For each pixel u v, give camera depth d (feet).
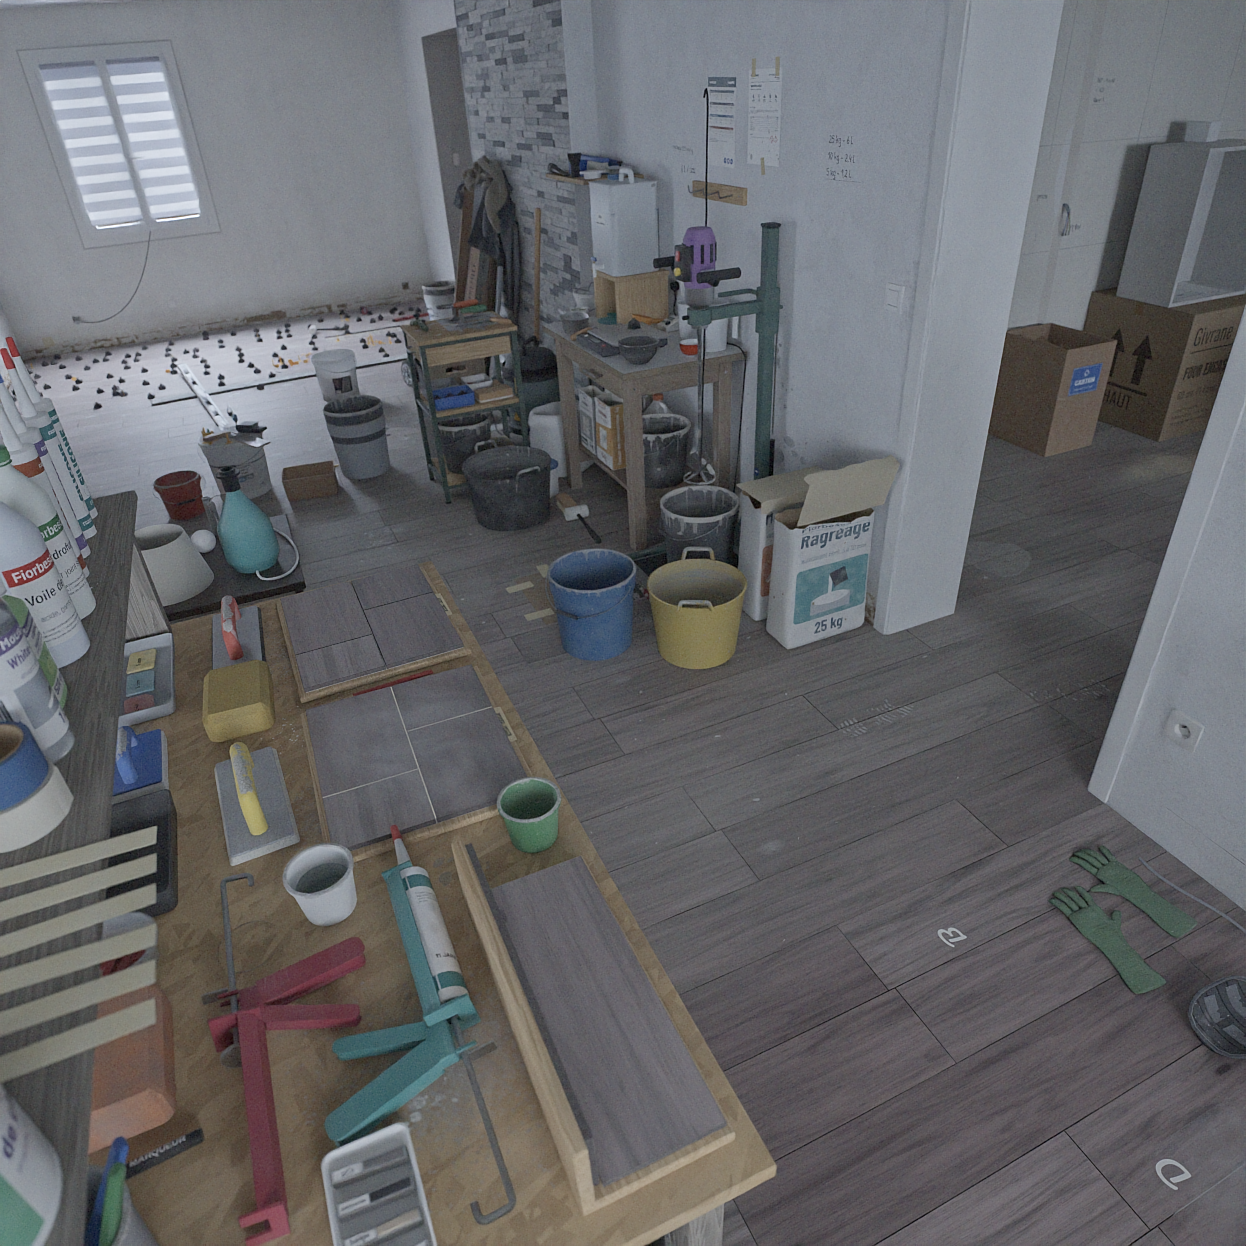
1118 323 14.869
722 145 10.642
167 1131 2.975
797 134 9.291
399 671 5.225
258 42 22.582
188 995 3.435
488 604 11.318
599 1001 3.245
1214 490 6.095
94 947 2.456
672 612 9.445
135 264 23.894
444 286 23.804
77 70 21.140
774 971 6.542
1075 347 14.557
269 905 3.804
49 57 20.953
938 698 9.205
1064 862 7.261
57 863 2.738
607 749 8.791
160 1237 2.688
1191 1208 5.008
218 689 4.871
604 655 10.077
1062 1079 5.716
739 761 8.539
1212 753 6.695
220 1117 3.011
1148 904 6.784
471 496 13.079
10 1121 1.765
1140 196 13.945
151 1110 2.904
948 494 9.513
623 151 13.112
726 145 10.564
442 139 22.785
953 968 6.476
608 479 14.559
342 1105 2.952
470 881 3.363
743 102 10.016
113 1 20.756
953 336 8.453
